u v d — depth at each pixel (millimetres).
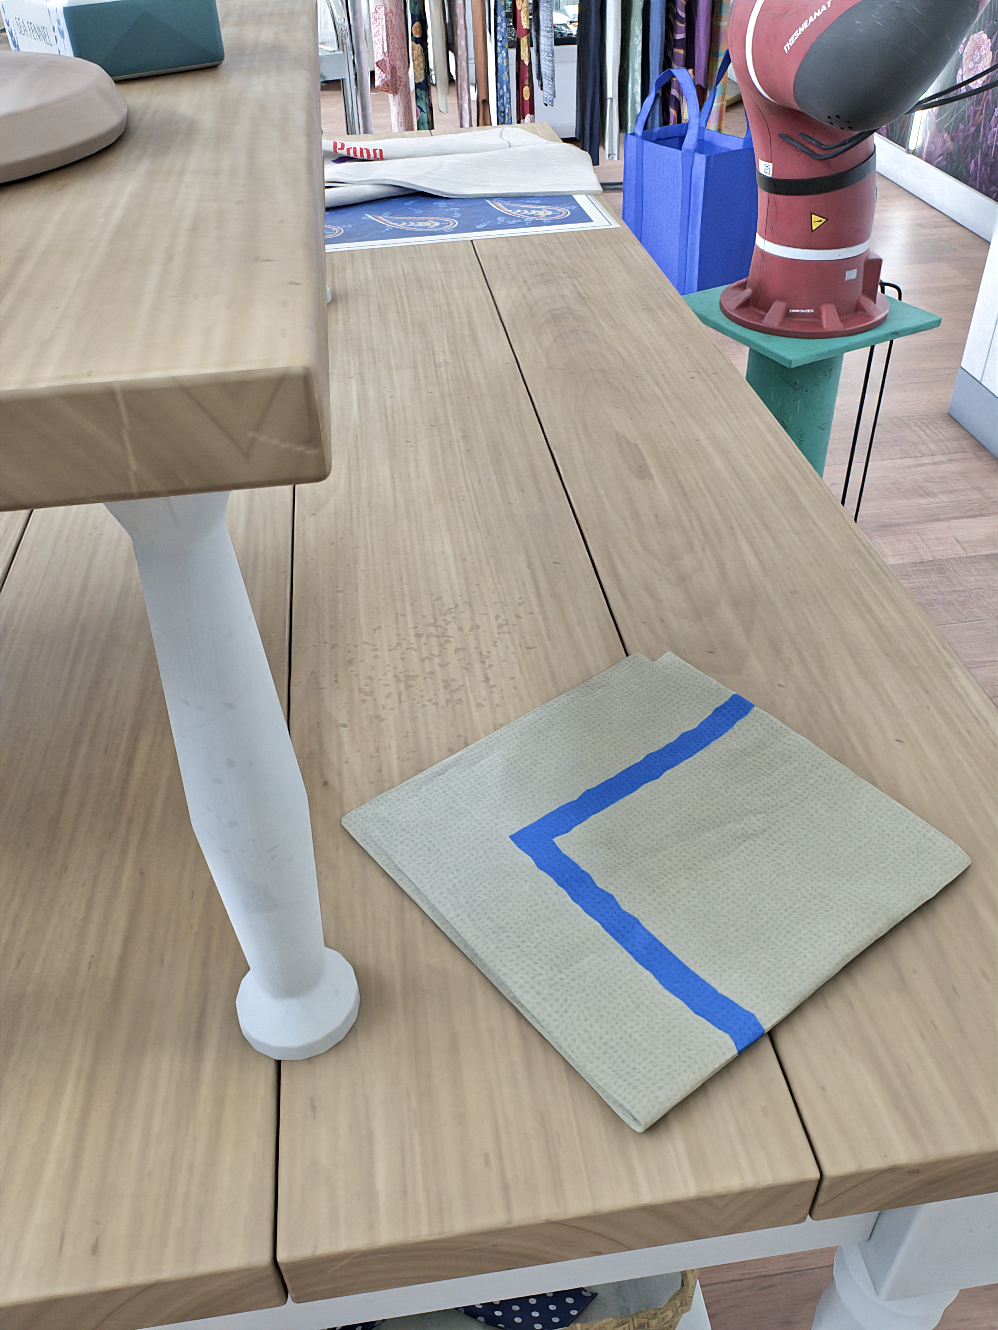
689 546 602
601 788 450
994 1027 362
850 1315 548
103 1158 336
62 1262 312
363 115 3263
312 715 499
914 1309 499
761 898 402
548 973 379
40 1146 340
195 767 286
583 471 673
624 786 450
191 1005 379
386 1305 454
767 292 1321
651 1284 830
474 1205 321
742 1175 326
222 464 198
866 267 1305
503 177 1182
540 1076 353
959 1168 335
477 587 576
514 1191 324
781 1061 357
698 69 3054
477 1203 322
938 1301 499
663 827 432
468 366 805
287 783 299
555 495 651
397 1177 329
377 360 819
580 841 427
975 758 463
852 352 2737
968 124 3431
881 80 987
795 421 1410
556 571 586
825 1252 1049
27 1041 369
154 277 225
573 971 380
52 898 418
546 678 514
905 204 3706
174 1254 313
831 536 605
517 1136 338
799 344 1284
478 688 510
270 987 350
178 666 266
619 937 390
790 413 1404
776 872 412
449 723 491
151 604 258
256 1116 345
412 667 524
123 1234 318
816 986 368
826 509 628
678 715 484
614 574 582
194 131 330
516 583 578
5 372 188
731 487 652
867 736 476
